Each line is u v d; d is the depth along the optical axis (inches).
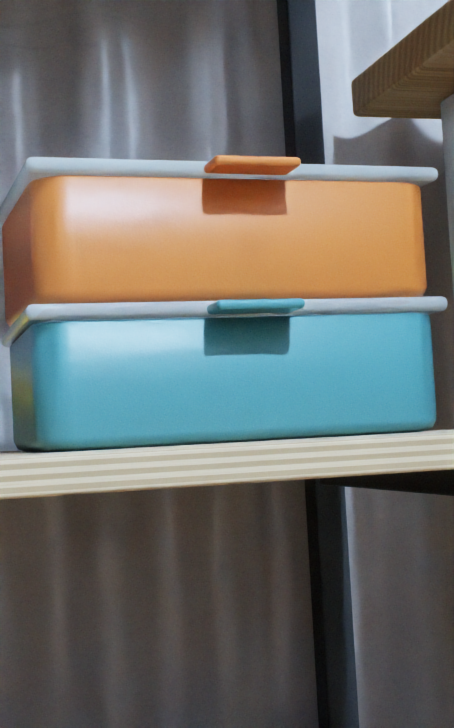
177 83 30.90
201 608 29.95
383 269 20.67
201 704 29.82
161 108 31.01
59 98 30.11
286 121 30.78
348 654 29.43
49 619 29.19
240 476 17.41
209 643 29.84
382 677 31.63
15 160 29.73
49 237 18.91
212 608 29.87
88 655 29.06
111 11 30.61
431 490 23.24
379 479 25.78
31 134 30.10
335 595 29.46
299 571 30.90
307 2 30.62
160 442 19.14
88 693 29.01
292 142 30.36
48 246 18.91
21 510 28.89
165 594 30.11
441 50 25.99
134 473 16.95
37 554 29.15
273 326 19.80
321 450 17.82
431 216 33.03
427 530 31.67
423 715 31.33
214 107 31.04
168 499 30.32
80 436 18.70
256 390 19.62
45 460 16.60
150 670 29.62
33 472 16.54
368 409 20.17
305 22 30.55
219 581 29.90
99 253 19.03
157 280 19.30
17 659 28.40
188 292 19.49
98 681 28.95
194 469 17.22
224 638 29.80
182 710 29.93
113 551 29.15
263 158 19.22
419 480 23.77
